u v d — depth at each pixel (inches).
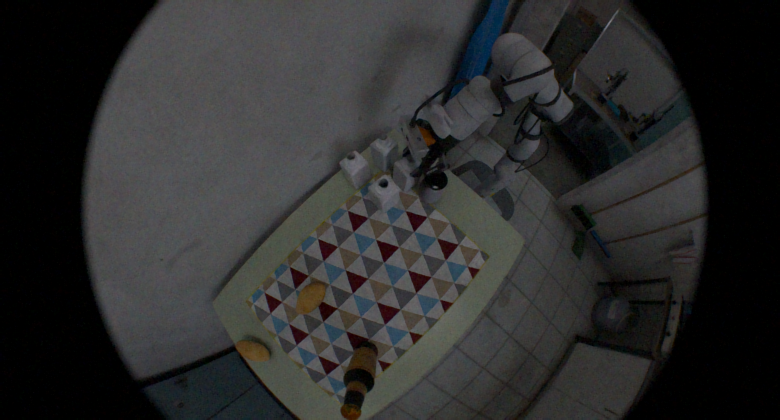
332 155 19.46
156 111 3.67
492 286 16.81
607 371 15.92
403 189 19.47
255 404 21.24
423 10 11.17
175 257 8.85
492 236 18.69
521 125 10.58
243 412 16.88
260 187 14.04
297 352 13.84
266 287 16.02
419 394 32.98
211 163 8.61
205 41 3.73
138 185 4.28
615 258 37.26
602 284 39.21
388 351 14.49
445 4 11.63
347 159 16.16
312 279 16.69
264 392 26.54
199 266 11.95
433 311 15.97
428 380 34.59
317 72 10.55
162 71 2.84
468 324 15.48
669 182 12.48
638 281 24.29
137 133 3.17
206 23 3.10
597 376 17.48
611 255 38.63
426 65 18.64
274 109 10.22
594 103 35.37
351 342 14.69
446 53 19.04
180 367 13.67
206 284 13.94
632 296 29.64
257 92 8.31
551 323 38.56
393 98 19.70
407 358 14.28
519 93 7.65
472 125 10.67
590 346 26.64
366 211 19.31
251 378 27.34
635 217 25.77
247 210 14.29
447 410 30.65
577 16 43.74
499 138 61.33
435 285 16.87
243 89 7.41
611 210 33.06
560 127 55.43
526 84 6.82
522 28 21.48
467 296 16.50
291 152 14.45
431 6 11.14
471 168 42.22
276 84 8.94
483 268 17.48
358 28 9.59
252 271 16.51
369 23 9.72
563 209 50.53
